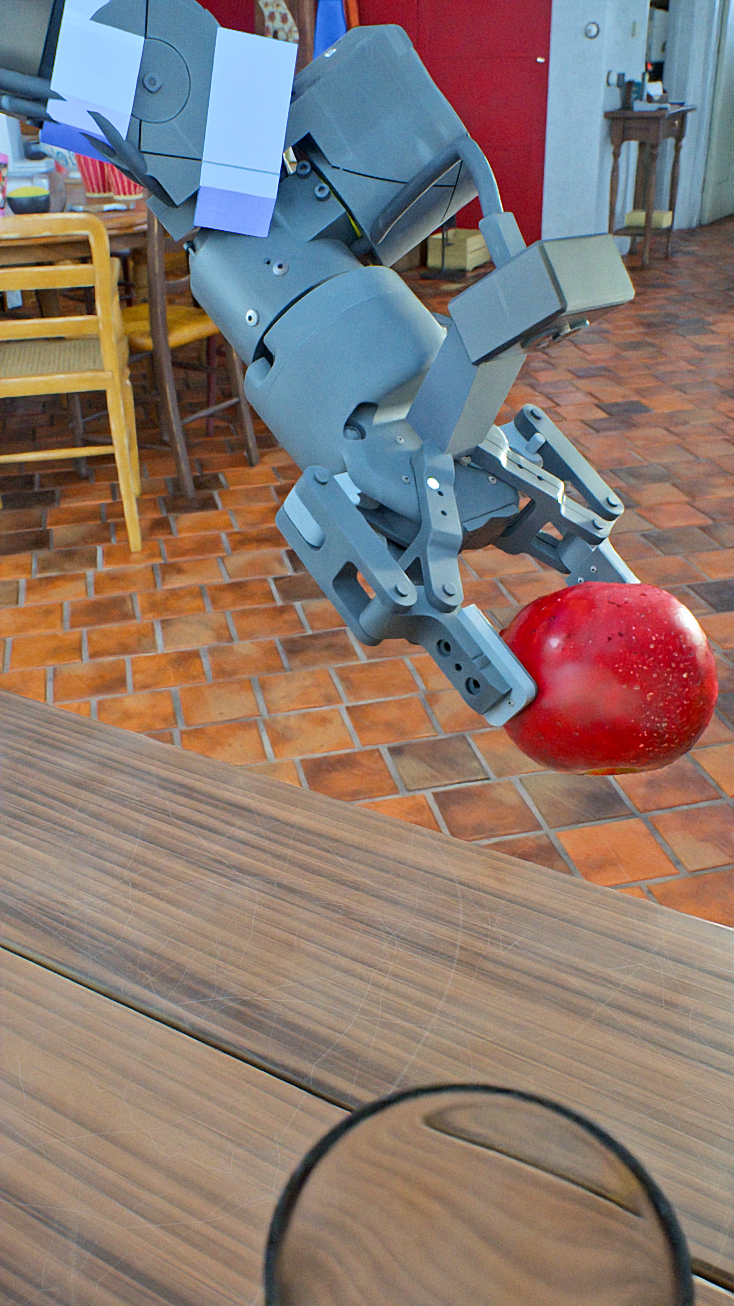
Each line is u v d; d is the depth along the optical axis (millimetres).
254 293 423
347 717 2213
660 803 1933
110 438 3338
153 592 2725
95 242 2618
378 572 369
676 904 1710
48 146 3566
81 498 3303
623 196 6493
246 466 3516
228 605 2654
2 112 400
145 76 380
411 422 413
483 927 506
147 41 377
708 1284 360
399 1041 450
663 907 515
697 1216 380
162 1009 468
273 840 564
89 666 2409
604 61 5824
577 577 446
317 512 377
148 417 4021
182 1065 442
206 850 559
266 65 387
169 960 492
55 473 3503
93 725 664
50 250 2942
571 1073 434
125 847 562
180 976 484
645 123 5917
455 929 505
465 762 2056
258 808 588
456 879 535
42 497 3319
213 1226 381
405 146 419
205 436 3798
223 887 534
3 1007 471
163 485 3382
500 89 6171
